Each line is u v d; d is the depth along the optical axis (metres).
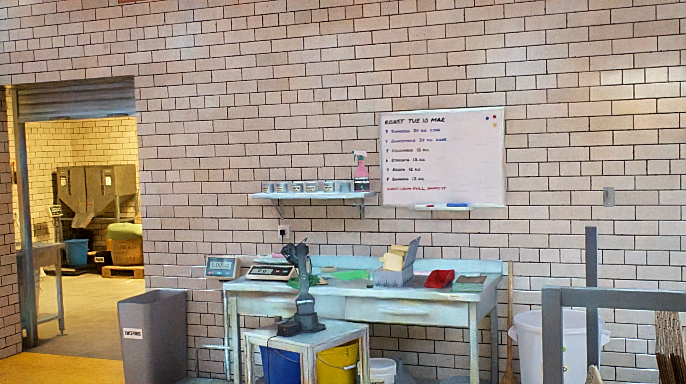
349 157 5.159
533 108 4.691
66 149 11.970
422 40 4.915
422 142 4.951
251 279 4.879
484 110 4.786
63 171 11.521
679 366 1.495
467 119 4.833
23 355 6.697
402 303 4.391
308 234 5.314
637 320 4.561
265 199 5.417
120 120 11.692
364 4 5.040
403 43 4.962
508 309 4.759
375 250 5.140
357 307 4.495
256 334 4.074
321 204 5.260
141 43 5.701
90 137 11.923
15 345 6.749
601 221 4.594
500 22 4.726
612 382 4.640
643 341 4.558
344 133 5.159
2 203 6.625
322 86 5.193
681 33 4.359
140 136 5.766
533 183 4.725
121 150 11.727
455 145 4.873
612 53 4.502
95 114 6.470
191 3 5.519
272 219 5.408
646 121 4.461
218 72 5.480
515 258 4.800
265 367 4.914
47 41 6.021
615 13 4.479
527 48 4.678
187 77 5.577
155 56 5.664
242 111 5.432
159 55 5.651
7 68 6.189
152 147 5.734
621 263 4.570
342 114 5.154
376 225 5.124
